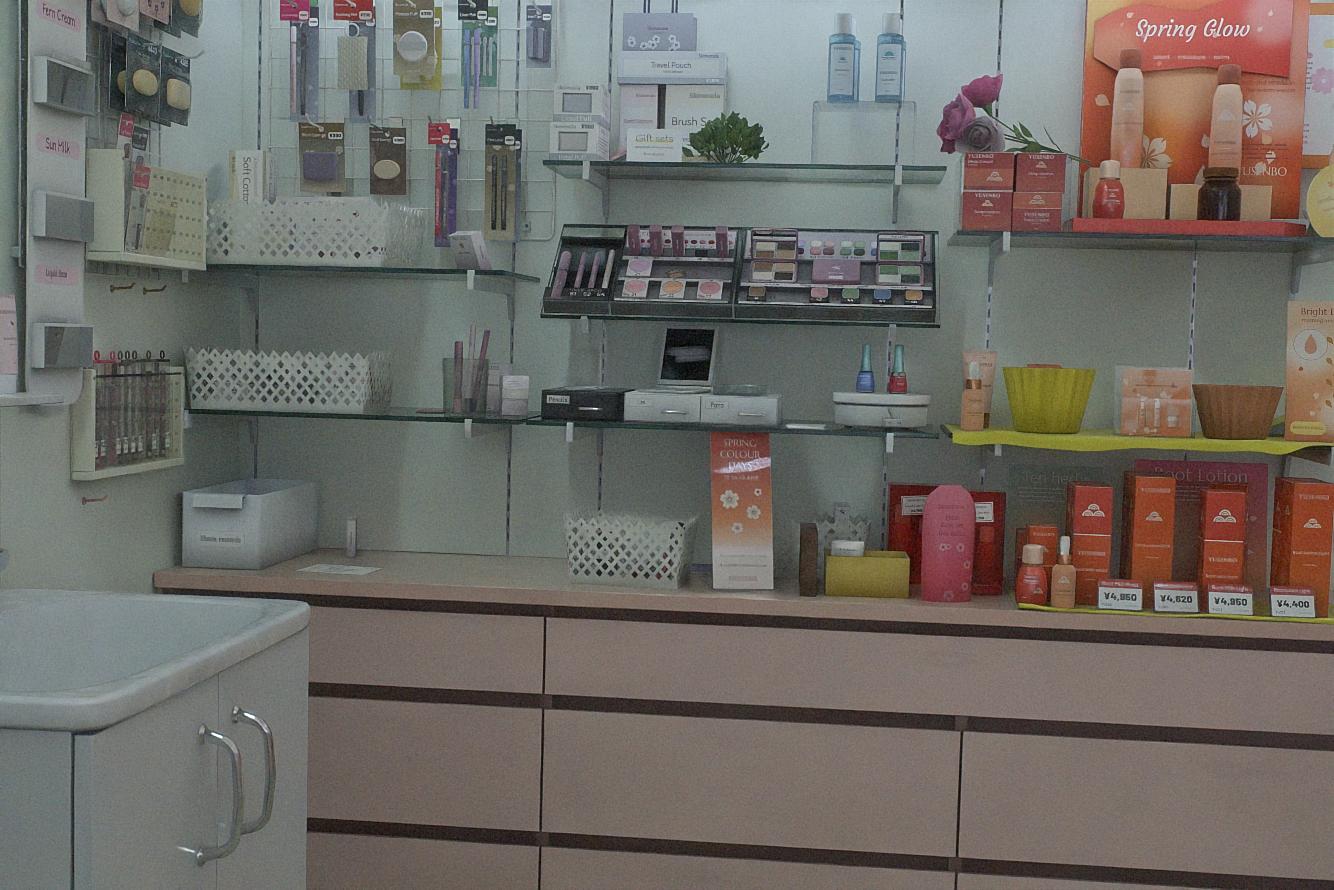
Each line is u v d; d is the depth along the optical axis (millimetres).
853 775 2481
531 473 2860
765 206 2785
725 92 2738
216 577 2561
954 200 2748
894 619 2444
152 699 1568
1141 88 2613
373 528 2899
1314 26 2660
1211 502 2443
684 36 2718
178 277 2635
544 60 2746
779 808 2497
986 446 2650
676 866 2522
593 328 2832
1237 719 2411
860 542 2555
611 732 2520
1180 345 2721
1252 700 2407
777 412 2553
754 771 2498
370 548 2902
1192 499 2722
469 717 2544
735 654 2490
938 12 2732
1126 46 2667
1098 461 2748
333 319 2884
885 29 2618
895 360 2600
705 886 2518
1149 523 2463
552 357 2843
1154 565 2466
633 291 2612
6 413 2118
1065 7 2708
